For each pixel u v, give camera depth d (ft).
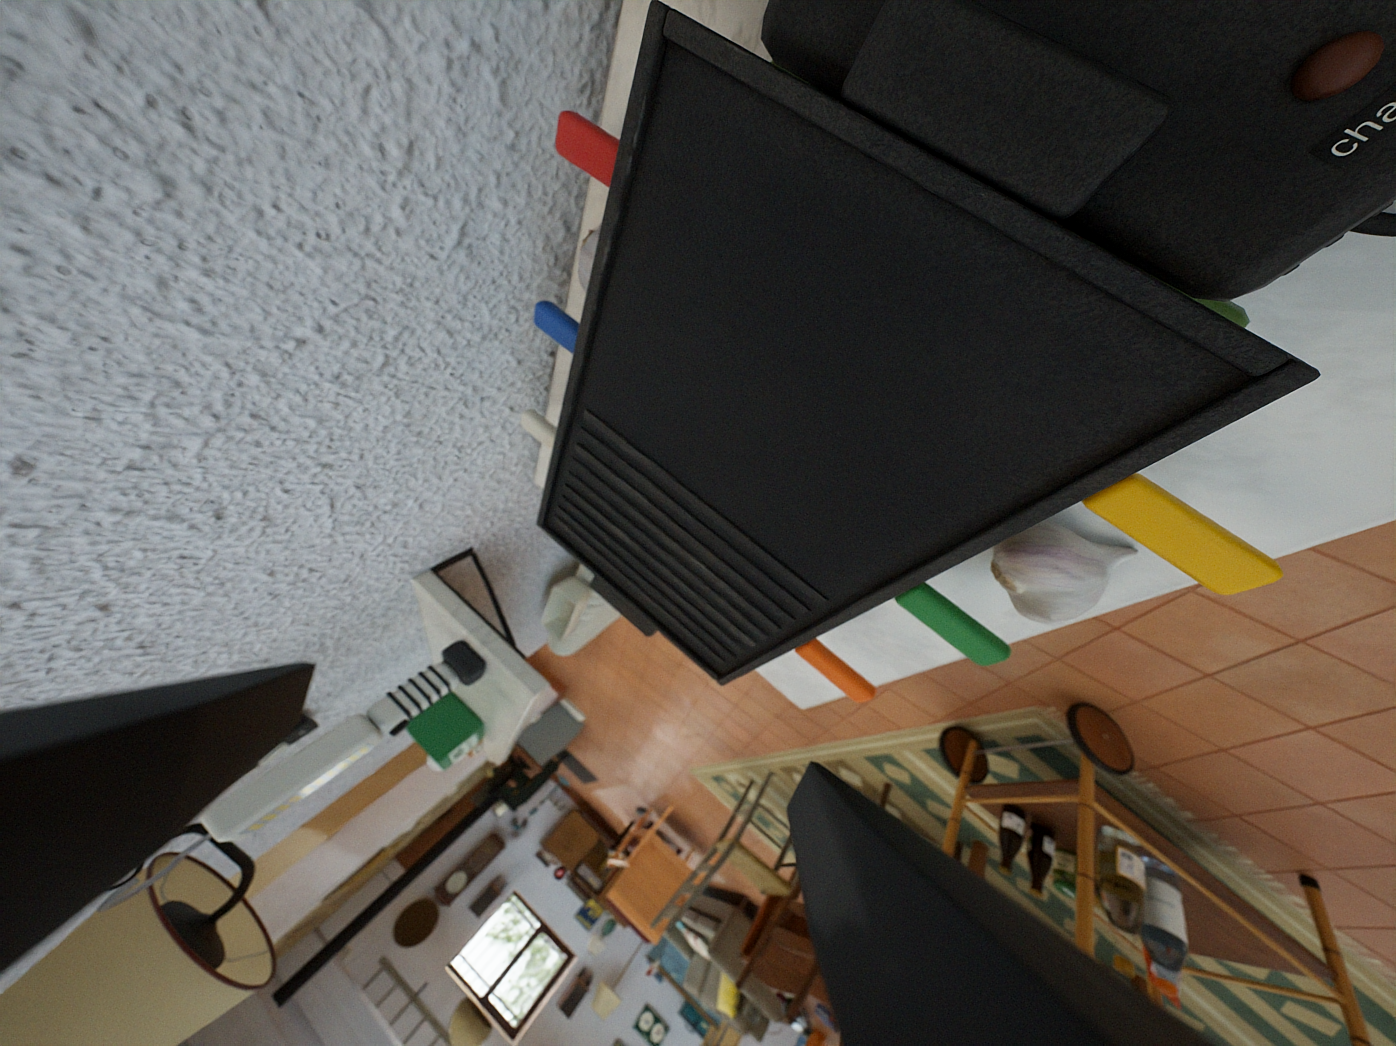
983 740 5.129
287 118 0.650
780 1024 21.336
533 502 2.207
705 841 14.337
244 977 1.776
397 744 4.015
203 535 1.065
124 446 0.815
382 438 1.226
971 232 0.446
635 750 13.331
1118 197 0.426
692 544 0.973
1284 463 0.637
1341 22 0.324
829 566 0.790
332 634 1.815
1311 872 3.811
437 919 19.445
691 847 15.828
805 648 1.143
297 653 1.739
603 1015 18.772
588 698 13.212
